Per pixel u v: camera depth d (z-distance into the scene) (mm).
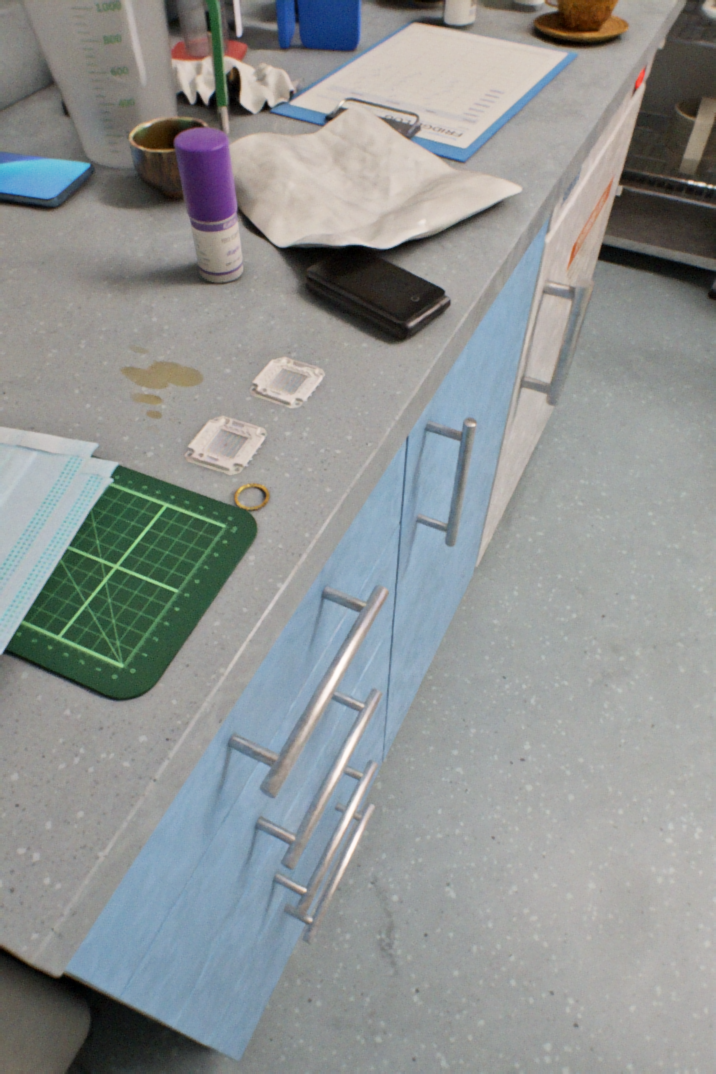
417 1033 1023
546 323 1109
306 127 769
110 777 337
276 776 451
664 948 1090
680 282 2191
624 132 1158
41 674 369
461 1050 1011
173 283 587
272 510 438
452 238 632
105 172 704
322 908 834
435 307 545
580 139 754
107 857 318
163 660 372
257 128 767
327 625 584
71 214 654
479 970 1071
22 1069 792
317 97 807
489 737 1295
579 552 1553
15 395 501
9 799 330
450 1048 1012
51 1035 830
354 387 509
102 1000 1045
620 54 903
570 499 1647
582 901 1129
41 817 325
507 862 1164
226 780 490
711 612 1461
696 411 1833
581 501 1643
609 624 1442
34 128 764
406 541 743
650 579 1510
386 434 480
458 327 554
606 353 1976
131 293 578
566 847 1179
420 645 1084
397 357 530
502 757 1272
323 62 882
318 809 602
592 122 780
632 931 1104
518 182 696
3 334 544
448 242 628
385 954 1083
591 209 1122
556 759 1270
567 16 924
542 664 1386
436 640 1232
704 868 1160
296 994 1051
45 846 318
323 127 725
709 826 1201
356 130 717
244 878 624
